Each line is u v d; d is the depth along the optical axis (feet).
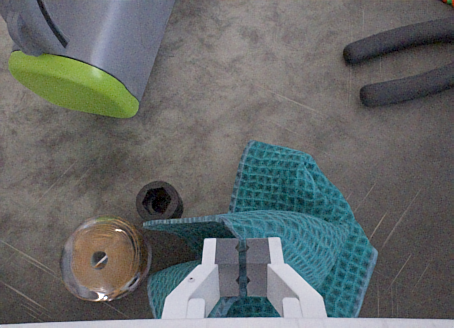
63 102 1.064
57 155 1.145
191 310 0.424
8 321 1.011
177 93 1.189
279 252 0.504
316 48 1.210
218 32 1.248
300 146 1.114
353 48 1.146
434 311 0.965
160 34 1.111
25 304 1.021
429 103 1.133
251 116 1.152
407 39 1.148
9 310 1.019
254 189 1.054
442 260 1.000
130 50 0.959
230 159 1.113
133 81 1.023
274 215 0.676
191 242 1.024
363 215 1.044
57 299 1.020
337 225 0.882
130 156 1.132
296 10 1.257
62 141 1.158
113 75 0.922
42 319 1.007
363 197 1.059
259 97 1.170
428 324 0.377
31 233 1.078
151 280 0.957
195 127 1.150
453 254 1.003
